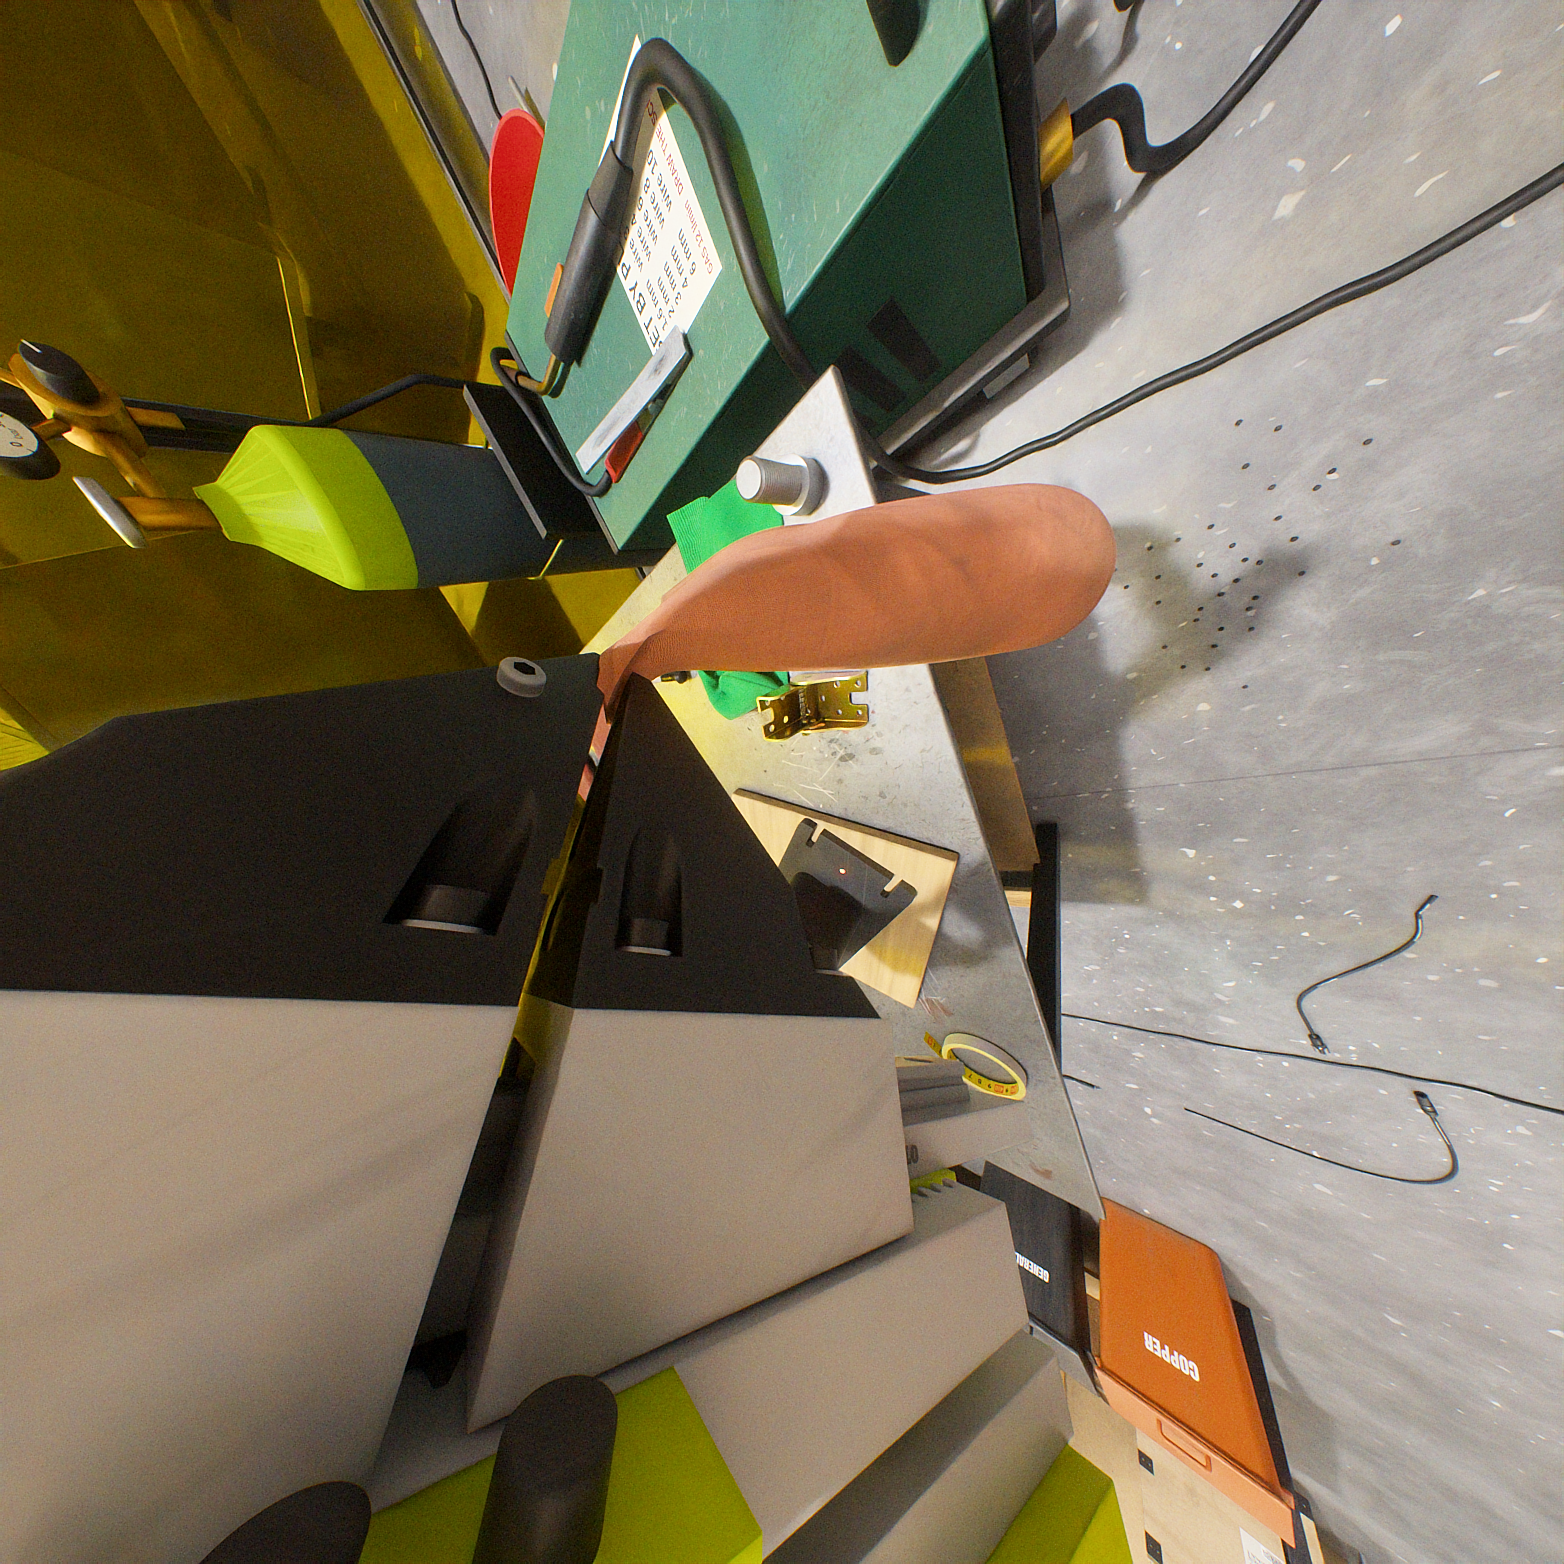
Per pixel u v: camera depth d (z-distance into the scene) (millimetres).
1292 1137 1022
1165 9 451
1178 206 503
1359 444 511
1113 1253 1465
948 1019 422
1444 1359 1084
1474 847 619
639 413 434
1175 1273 1373
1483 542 496
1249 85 440
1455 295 437
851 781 336
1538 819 573
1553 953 625
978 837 292
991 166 298
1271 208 471
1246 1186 1179
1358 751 639
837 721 307
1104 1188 1576
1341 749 648
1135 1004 1094
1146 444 610
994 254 386
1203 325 533
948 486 774
